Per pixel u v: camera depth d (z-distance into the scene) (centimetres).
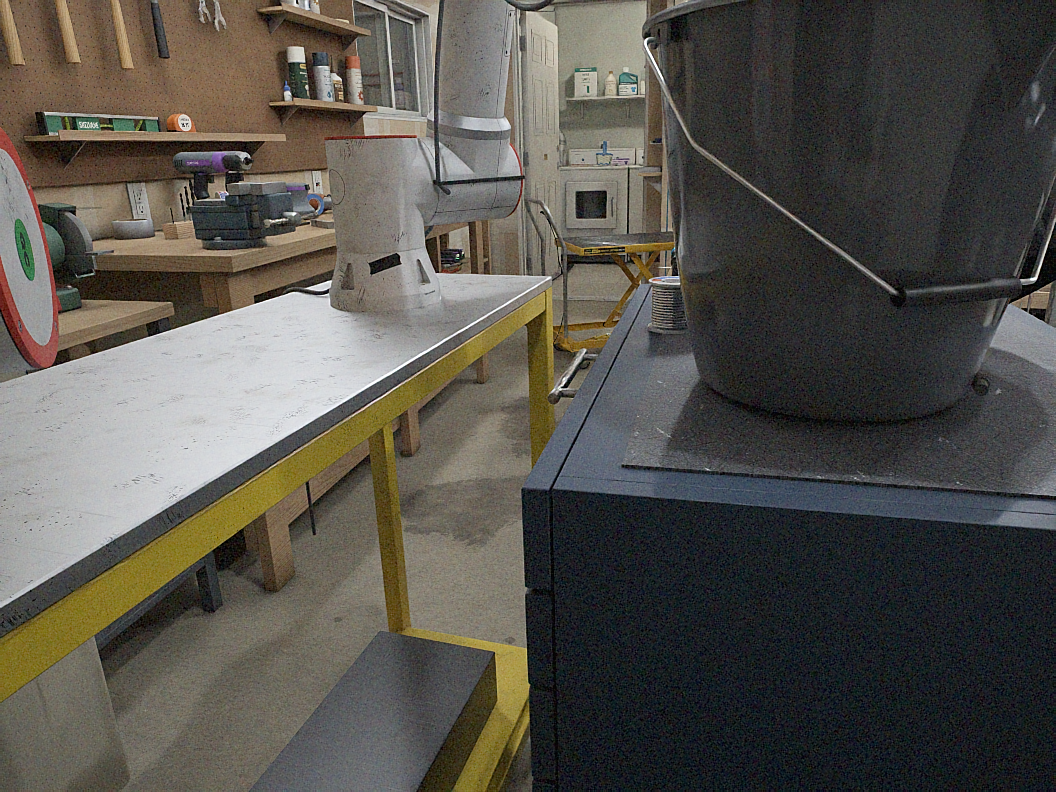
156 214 227.0
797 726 45.0
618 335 79.3
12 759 106.3
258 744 145.6
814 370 49.5
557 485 44.1
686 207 52.6
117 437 53.4
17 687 34.9
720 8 44.1
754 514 41.3
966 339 48.5
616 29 724.3
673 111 51.5
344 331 83.3
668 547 43.2
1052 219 49.0
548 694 48.9
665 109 53.3
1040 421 51.4
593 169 693.6
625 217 701.0
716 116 47.0
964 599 40.0
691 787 48.4
